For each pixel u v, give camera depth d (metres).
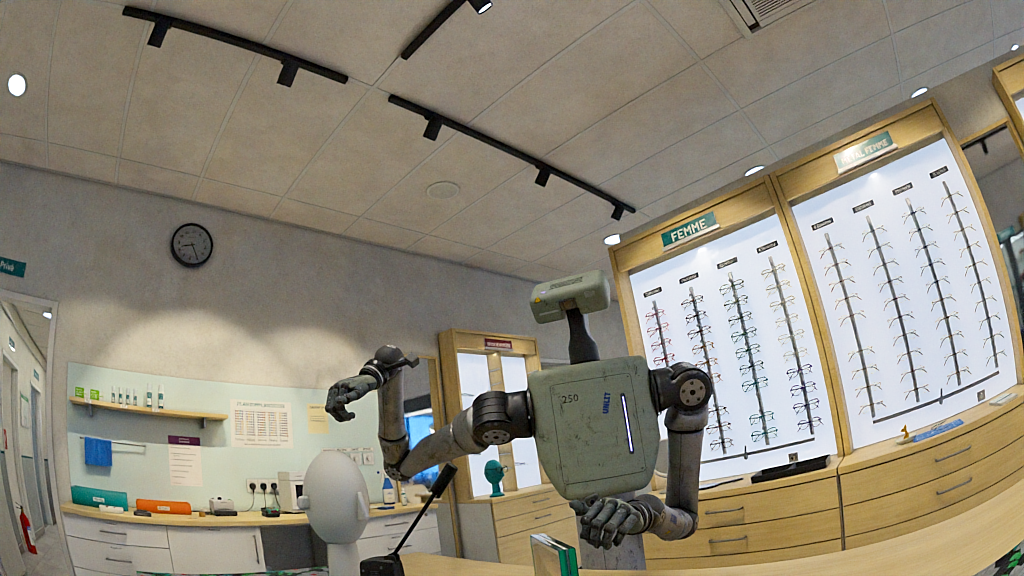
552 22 1.968
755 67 2.302
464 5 1.820
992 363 1.236
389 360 1.090
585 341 1.100
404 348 3.693
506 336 4.246
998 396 1.149
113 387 1.993
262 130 2.321
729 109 2.667
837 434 1.671
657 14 1.945
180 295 2.563
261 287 3.004
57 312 1.887
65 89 1.494
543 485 3.970
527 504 3.449
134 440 2.057
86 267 2.109
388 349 1.103
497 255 4.362
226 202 2.879
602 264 4.908
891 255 1.701
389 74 2.143
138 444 2.035
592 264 4.864
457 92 2.342
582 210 3.747
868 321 1.752
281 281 3.128
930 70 2.128
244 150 2.438
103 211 2.269
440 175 3.043
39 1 0.862
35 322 3.382
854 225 1.850
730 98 2.561
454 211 3.510
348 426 3.124
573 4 1.875
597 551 0.959
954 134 1.469
